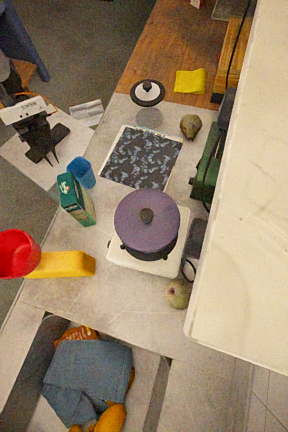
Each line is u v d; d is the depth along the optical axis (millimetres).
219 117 271
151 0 2556
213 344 102
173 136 751
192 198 653
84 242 639
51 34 2447
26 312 580
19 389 553
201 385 500
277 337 101
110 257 515
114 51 2283
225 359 515
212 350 523
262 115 147
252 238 118
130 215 427
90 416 630
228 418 469
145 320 556
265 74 160
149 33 959
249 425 398
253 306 107
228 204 126
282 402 330
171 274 493
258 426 372
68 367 625
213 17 956
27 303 588
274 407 344
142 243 406
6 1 1594
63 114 916
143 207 431
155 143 742
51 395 662
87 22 2485
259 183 130
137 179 697
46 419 644
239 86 171
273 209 123
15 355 546
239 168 134
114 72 2171
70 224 662
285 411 319
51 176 810
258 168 133
